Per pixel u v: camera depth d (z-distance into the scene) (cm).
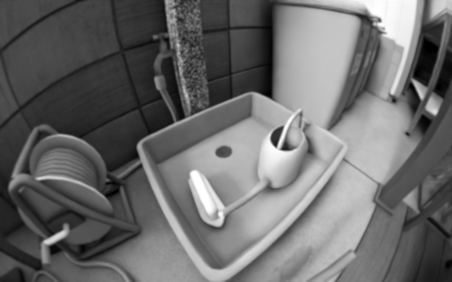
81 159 28.8
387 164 50.7
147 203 43.6
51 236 15.5
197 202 37.3
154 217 40.3
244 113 67.2
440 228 19.9
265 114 64.0
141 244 33.4
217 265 26.5
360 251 28.4
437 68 33.8
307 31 49.1
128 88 43.4
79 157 29.0
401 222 30.4
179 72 46.2
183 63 42.5
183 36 37.9
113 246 31.0
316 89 59.4
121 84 41.1
